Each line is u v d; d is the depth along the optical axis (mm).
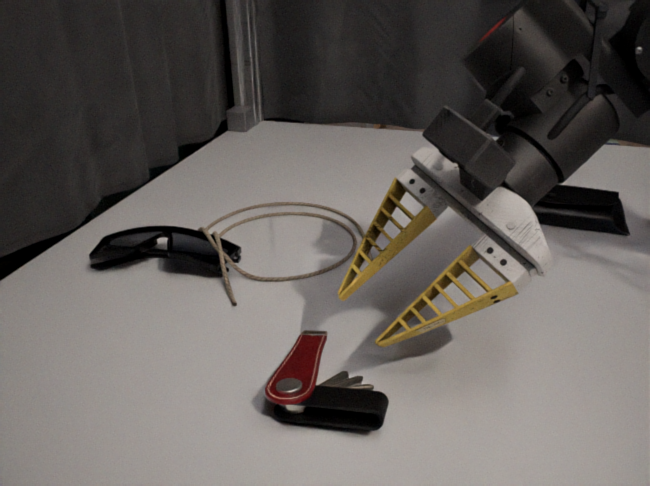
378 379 430
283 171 828
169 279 562
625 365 442
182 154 1431
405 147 921
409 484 347
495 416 396
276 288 546
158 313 510
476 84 971
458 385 424
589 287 542
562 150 368
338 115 1044
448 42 942
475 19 929
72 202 660
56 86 625
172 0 848
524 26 355
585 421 391
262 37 1017
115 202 1185
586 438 377
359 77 1013
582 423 389
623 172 812
